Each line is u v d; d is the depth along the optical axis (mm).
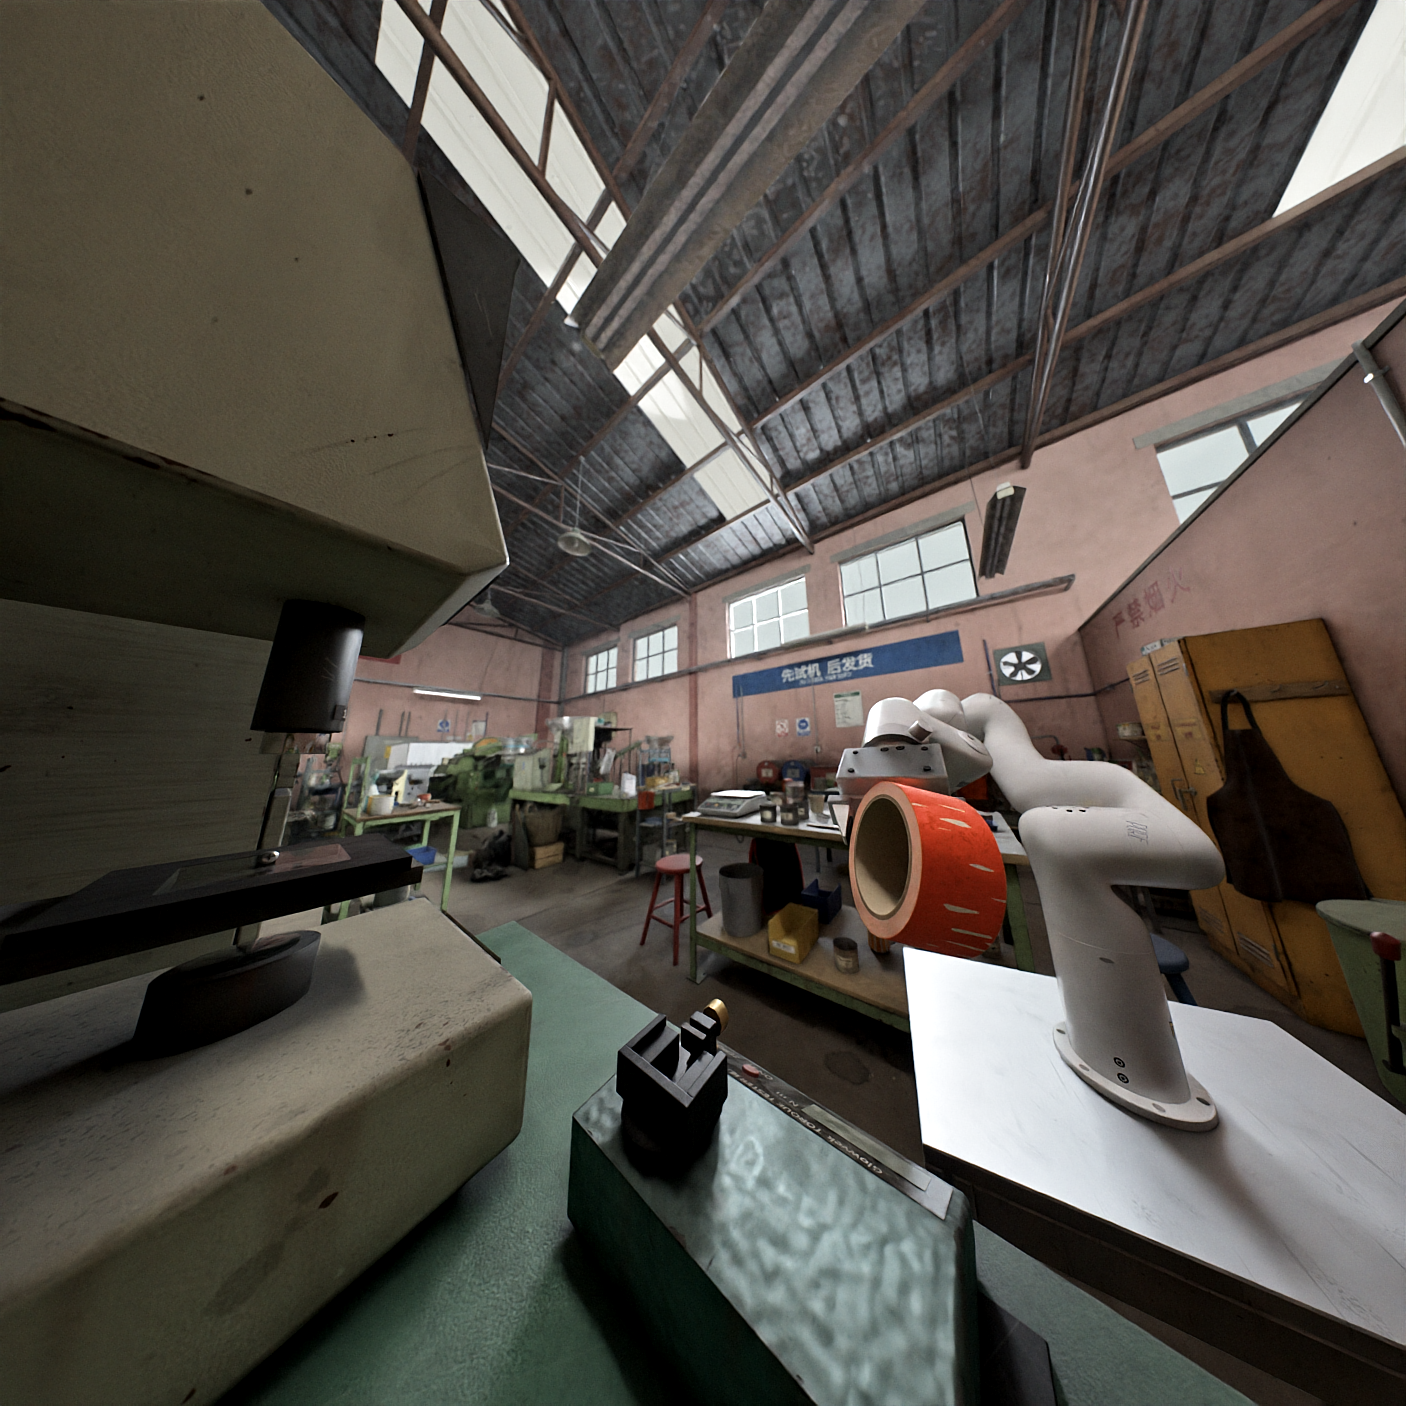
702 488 5055
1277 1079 371
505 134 1819
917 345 3328
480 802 5418
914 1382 117
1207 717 1440
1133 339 3154
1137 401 3495
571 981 417
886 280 2951
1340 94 2078
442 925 356
